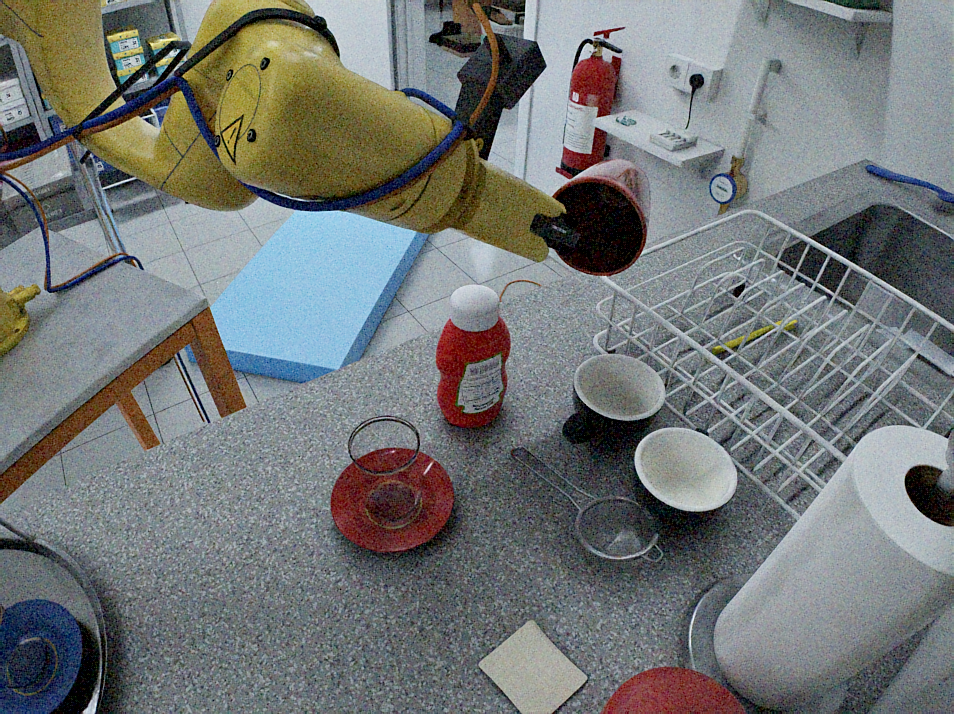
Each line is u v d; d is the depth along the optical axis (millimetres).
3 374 629
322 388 641
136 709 387
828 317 752
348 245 2348
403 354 683
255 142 252
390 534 504
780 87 1360
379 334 2102
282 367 1878
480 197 351
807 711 383
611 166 472
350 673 420
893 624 268
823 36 1206
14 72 2415
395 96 303
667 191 1826
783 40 1296
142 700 393
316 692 409
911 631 274
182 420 1784
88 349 664
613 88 1747
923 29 1004
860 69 1168
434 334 710
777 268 833
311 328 1963
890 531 249
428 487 539
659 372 634
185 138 306
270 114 246
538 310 748
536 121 2227
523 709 400
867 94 1181
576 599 468
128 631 432
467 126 331
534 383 651
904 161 1173
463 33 5520
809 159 1378
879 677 408
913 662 394
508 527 518
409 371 662
